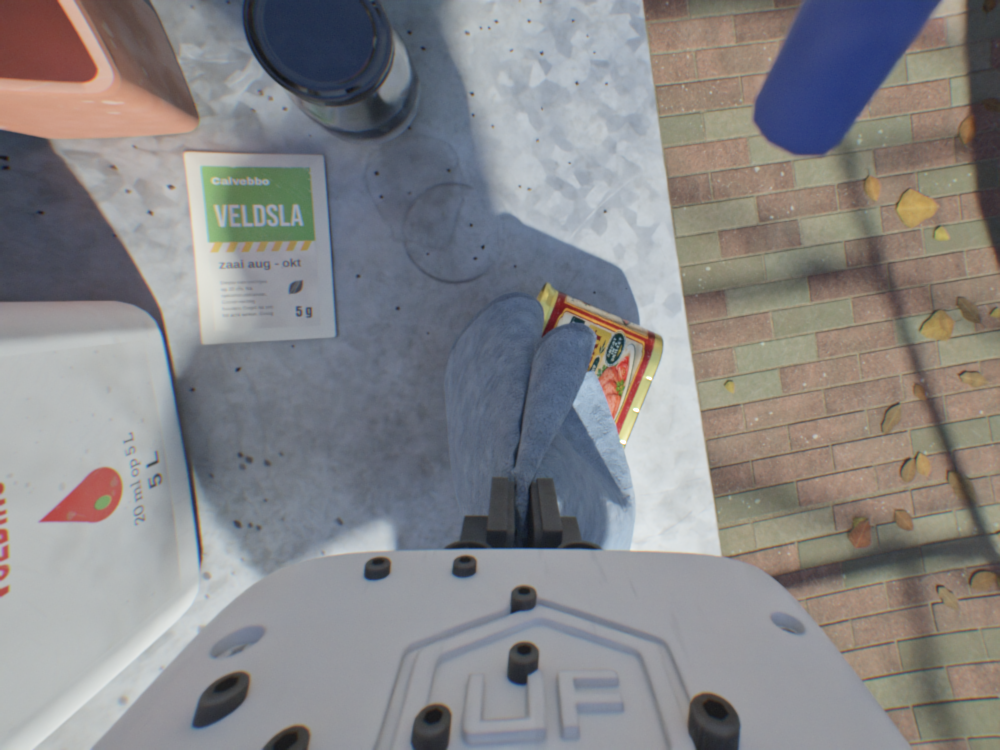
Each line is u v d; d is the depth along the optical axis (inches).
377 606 3.67
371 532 15.45
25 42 14.14
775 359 54.74
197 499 14.83
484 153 15.60
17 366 10.96
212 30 14.60
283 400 15.04
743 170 53.70
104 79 11.03
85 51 14.24
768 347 54.61
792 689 3.31
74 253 14.34
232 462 14.91
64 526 11.38
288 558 15.18
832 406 55.71
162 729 2.99
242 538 15.01
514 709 2.96
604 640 3.49
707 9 52.78
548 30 15.76
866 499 56.46
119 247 14.44
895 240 56.14
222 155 14.57
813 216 54.95
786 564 55.40
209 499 14.87
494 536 5.85
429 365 15.54
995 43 56.89
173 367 14.66
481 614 3.62
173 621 13.98
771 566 55.19
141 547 12.85
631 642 3.48
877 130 55.53
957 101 56.58
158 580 13.24
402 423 15.49
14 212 14.22
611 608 3.80
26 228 14.24
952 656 58.01
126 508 12.55
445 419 15.65
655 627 3.65
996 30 56.88
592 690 3.13
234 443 14.90
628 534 12.55
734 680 3.28
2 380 10.74
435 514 15.68
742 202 53.77
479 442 9.14
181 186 14.57
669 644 3.50
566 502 9.10
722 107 53.29
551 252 15.94
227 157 14.58
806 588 55.78
